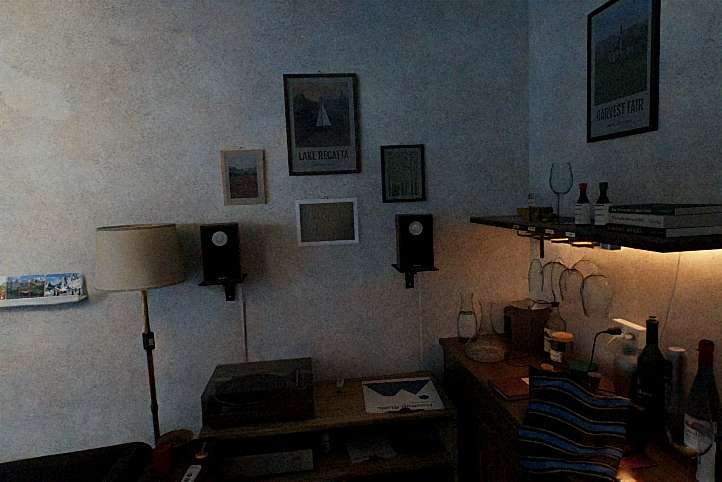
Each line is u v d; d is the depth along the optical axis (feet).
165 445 5.033
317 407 6.353
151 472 4.994
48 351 6.748
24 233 6.548
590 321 6.012
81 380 6.848
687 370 4.495
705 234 3.627
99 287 5.708
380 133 7.045
